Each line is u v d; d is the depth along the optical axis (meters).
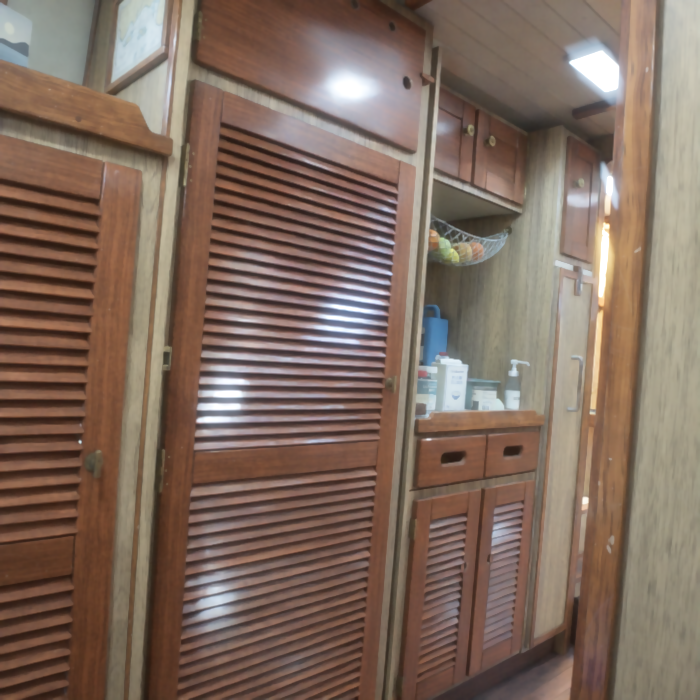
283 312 1.232
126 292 0.930
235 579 1.194
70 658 0.896
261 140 1.186
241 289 1.169
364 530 1.435
